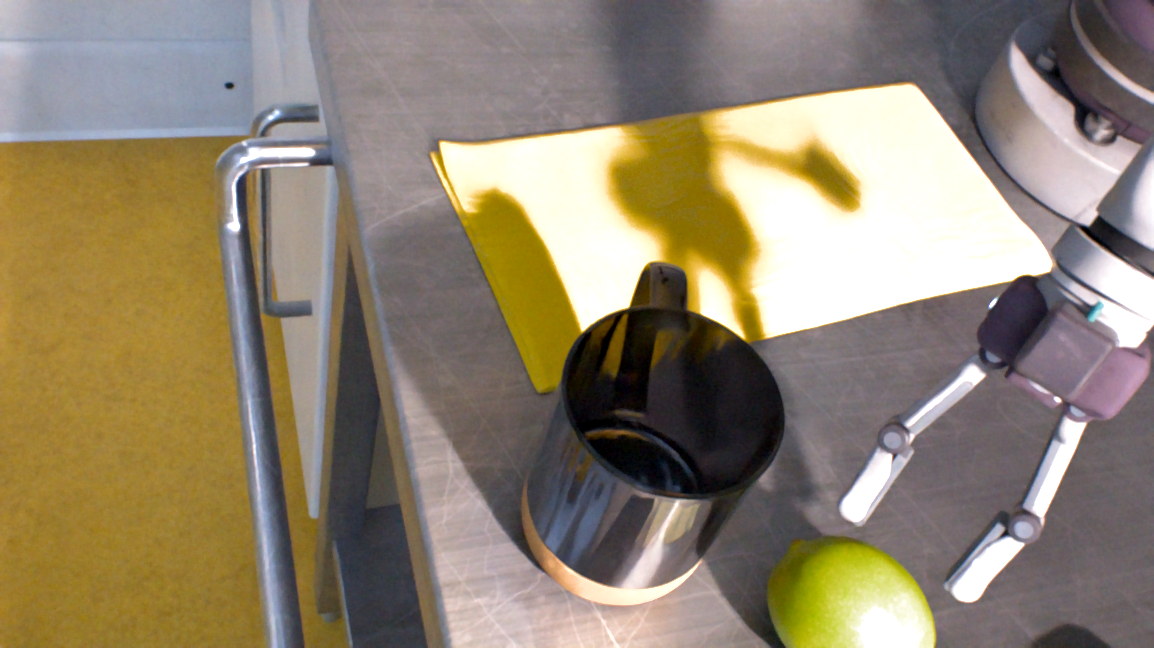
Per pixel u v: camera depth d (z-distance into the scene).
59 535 1.346
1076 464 0.583
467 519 0.487
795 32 0.757
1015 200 0.702
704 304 0.589
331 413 0.968
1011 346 0.401
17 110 1.654
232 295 0.640
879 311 0.618
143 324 1.545
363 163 0.598
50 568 1.321
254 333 0.627
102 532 1.360
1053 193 0.695
